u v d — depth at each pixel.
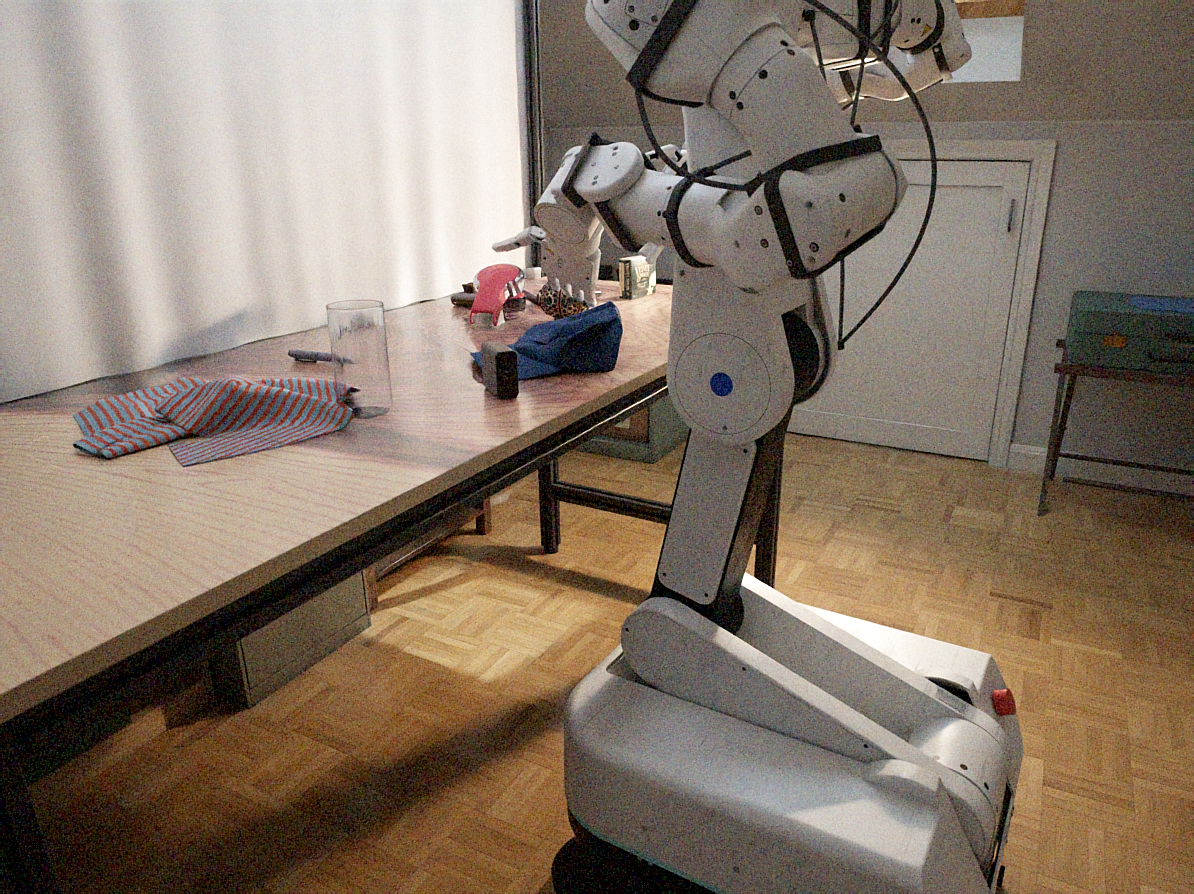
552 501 2.392
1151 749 1.623
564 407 1.107
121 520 0.780
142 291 1.303
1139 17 2.254
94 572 0.683
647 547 2.487
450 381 1.236
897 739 1.074
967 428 3.117
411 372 1.288
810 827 0.966
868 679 1.209
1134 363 2.415
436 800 1.524
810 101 0.714
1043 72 2.524
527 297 1.797
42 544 0.732
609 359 1.277
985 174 2.829
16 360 1.164
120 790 1.546
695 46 0.726
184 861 1.389
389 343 1.481
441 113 1.847
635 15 0.766
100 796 1.530
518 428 1.026
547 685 1.852
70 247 1.212
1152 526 2.580
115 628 0.602
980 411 3.069
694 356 1.017
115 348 1.287
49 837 1.435
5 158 1.110
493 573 2.343
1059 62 2.472
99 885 1.340
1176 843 1.399
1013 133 2.751
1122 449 2.879
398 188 1.768
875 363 3.207
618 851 1.133
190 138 1.333
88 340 1.258
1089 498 2.791
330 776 1.584
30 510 0.803
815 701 1.096
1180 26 2.239
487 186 2.024
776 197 0.724
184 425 0.995
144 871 1.368
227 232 1.426
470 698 1.810
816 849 0.952
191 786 1.557
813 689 1.115
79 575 0.678
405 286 1.833
